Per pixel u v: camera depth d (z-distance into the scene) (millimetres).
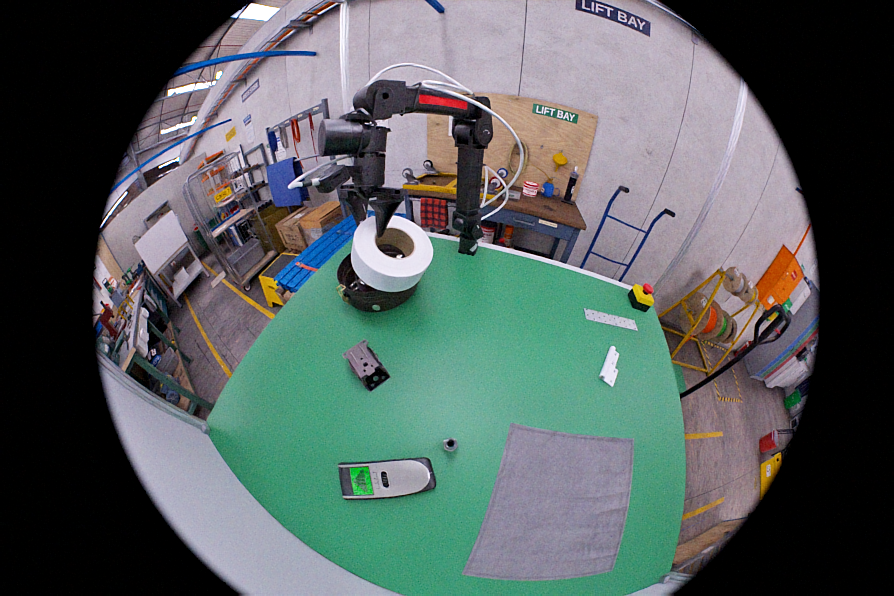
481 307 510
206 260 2219
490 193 1069
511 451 292
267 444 241
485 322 480
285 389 329
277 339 407
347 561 129
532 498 231
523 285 571
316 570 84
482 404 353
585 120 820
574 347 437
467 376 390
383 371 371
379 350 418
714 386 1005
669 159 708
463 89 268
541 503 223
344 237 1458
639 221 1131
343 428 301
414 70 850
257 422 264
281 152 1525
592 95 685
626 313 515
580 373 392
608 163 967
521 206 1049
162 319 806
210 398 838
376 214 322
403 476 239
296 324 444
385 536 179
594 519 182
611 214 1207
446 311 498
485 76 816
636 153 820
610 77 536
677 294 1332
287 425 280
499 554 163
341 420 310
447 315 490
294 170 1386
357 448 280
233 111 991
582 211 1294
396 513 211
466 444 302
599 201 1184
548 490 238
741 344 1098
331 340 424
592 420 319
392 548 165
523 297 539
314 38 530
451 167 1371
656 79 371
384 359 405
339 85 954
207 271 1972
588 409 336
